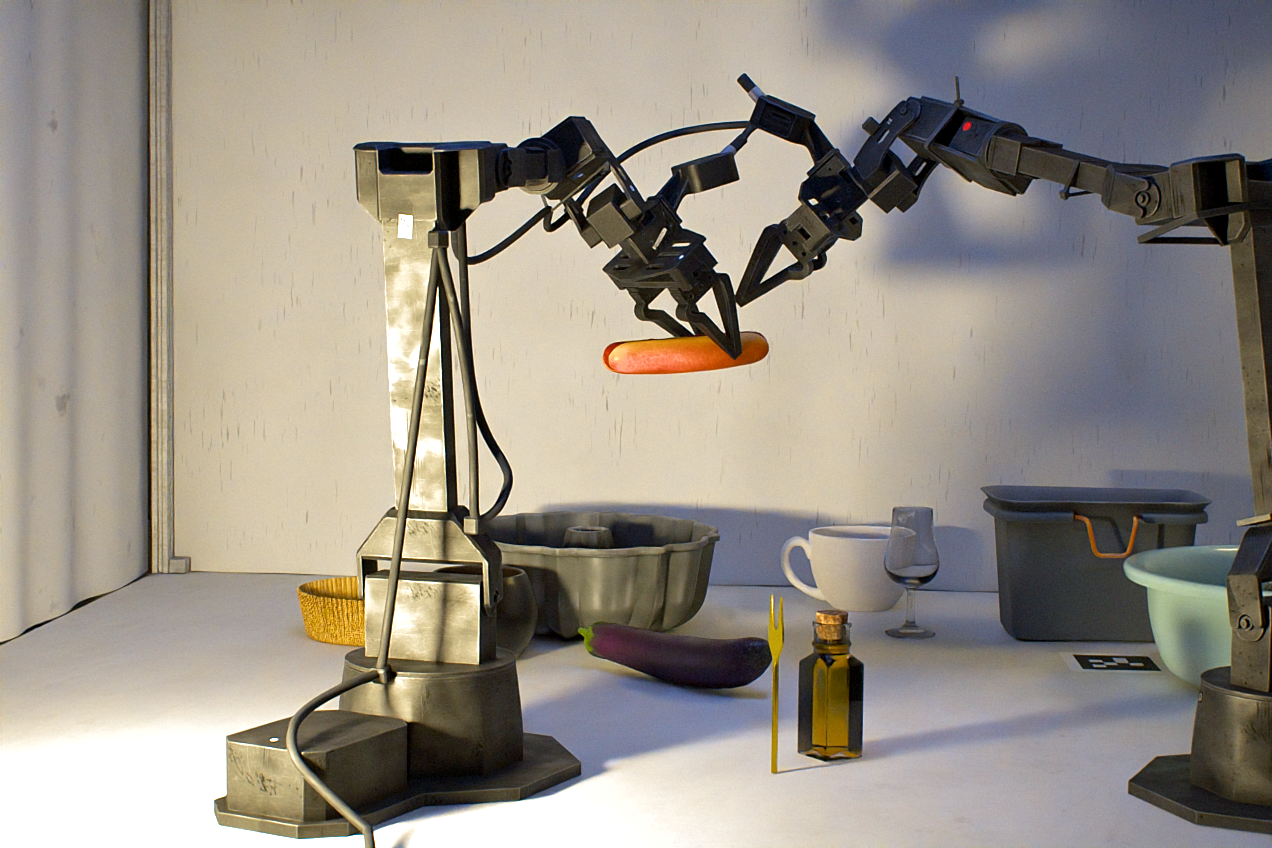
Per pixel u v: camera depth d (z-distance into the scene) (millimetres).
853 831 1384
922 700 1794
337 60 2419
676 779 1516
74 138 2198
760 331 2384
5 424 2014
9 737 1625
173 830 1370
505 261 2411
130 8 2360
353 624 2004
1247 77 2316
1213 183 1480
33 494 2099
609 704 1765
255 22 2424
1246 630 1444
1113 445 2361
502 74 2400
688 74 2380
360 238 2424
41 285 2112
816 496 2397
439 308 1477
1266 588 1837
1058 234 2349
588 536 2104
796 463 2397
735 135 2377
